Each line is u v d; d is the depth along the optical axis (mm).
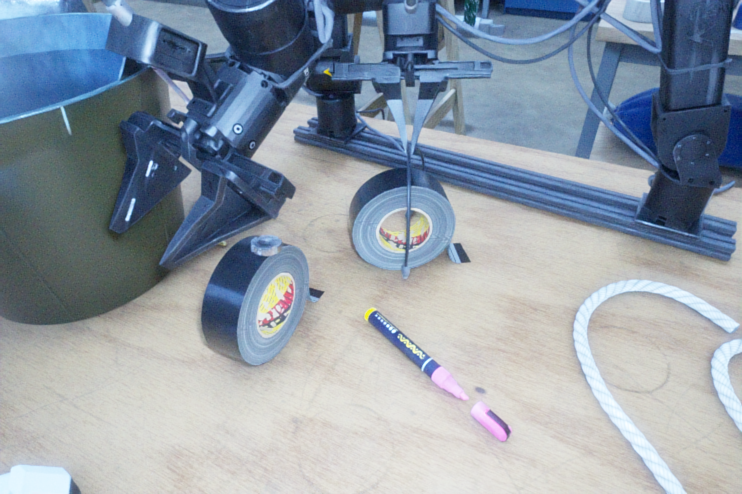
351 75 518
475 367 449
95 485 375
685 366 444
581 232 599
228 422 413
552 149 2387
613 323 485
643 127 1849
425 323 492
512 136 2504
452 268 555
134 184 373
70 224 425
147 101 437
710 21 430
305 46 354
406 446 392
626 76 3093
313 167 740
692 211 542
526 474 372
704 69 454
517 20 4134
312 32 380
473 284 534
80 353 475
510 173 674
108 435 407
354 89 721
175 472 381
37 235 416
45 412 425
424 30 419
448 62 507
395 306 512
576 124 2590
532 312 500
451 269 554
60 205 409
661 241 576
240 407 424
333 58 669
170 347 477
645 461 372
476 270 551
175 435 405
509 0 4175
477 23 2194
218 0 298
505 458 382
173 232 546
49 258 437
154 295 534
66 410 426
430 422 408
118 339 487
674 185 533
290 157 766
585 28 480
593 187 638
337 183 703
